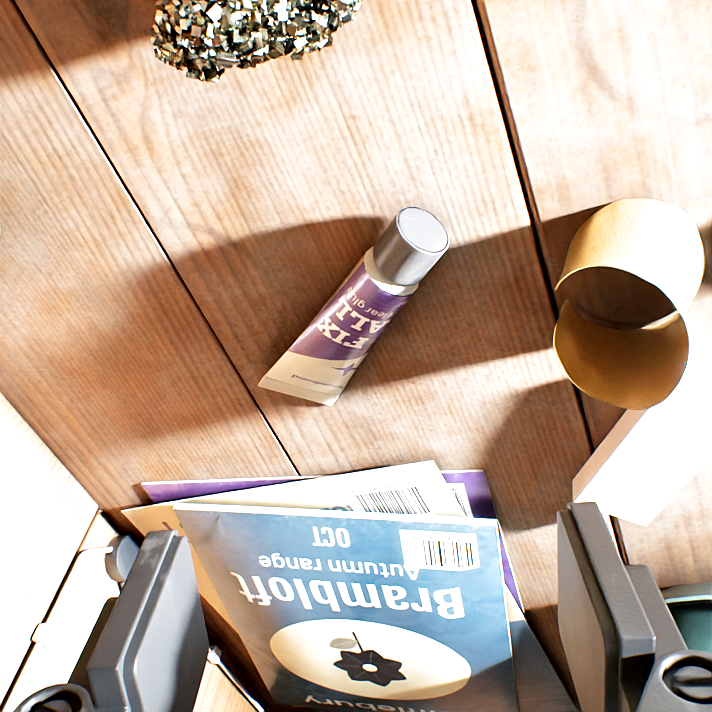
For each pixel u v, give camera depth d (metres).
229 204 0.353
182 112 0.327
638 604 0.130
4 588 0.456
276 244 0.363
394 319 0.380
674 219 0.311
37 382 0.461
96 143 0.345
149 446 0.482
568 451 0.418
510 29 0.281
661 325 0.350
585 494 0.414
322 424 0.440
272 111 0.320
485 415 0.411
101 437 0.485
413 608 0.502
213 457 0.478
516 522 0.465
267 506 0.488
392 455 0.446
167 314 0.406
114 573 0.531
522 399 0.399
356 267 0.346
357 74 0.303
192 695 0.160
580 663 0.148
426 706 0.594
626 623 0.126
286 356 0.391
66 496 0.509
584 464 0.422
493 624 0.511
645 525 0.422
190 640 0.162
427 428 0.426
